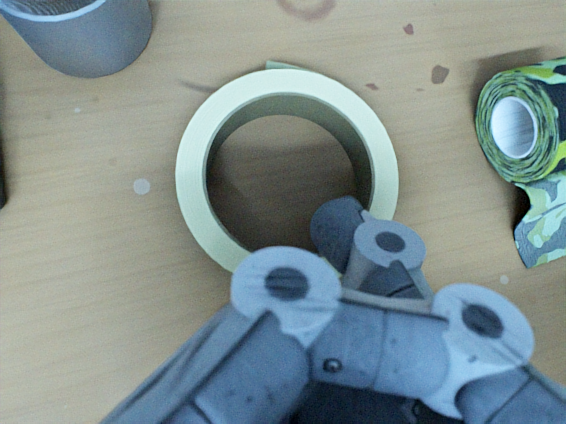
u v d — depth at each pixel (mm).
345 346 81
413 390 83
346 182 215
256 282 86
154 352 192
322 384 102
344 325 82
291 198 210
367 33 228
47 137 198
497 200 225
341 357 82
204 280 199
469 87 232
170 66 211
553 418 71
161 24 213
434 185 221
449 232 219
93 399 185
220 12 218
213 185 205
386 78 226
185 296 197
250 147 210
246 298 82
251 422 68
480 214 222
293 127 215
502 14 241
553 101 174
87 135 201
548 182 205
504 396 76
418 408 100
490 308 88
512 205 226
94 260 193
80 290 191
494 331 82
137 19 187
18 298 187
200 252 200
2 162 194
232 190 206
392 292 129
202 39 215
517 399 75
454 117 228
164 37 212
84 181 198
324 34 224
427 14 235
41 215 193
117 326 191
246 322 79
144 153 203
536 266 223
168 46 212
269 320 78
